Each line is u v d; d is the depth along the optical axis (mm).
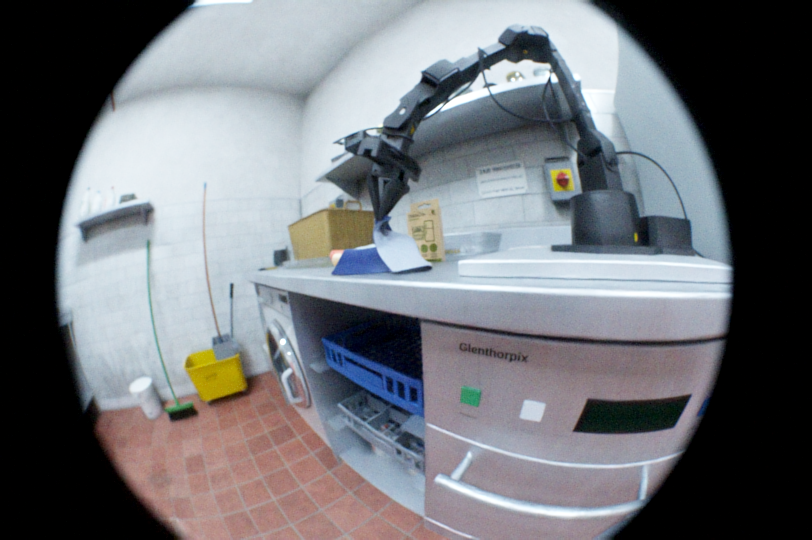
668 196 143
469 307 157
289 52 886
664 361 57
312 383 665
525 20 276
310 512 413
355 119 1141
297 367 729
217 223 1237
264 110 1341
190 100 729
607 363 106
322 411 686
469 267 185
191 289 1097
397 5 561
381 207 325
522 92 364
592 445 101
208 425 752
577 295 100
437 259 403
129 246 630
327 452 782
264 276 579
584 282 112
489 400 193
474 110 506
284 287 443
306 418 948
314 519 381
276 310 839
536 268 145
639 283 79
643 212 313
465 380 212
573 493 96
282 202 1650
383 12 634
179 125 753
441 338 228
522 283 136
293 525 323
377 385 481
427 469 283
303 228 989
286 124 1547
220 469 475
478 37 488
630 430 69
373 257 328
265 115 1364
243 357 1404
